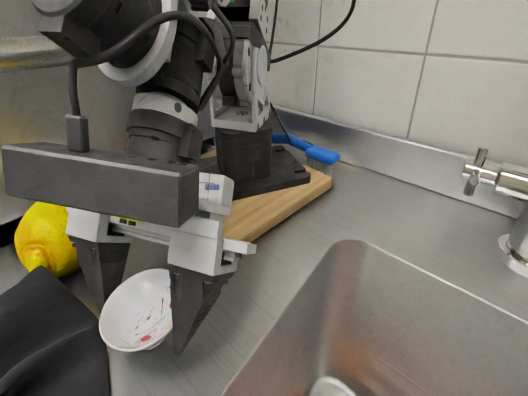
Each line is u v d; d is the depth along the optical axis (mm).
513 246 313
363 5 450
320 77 540
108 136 419
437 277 301
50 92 348
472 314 287
